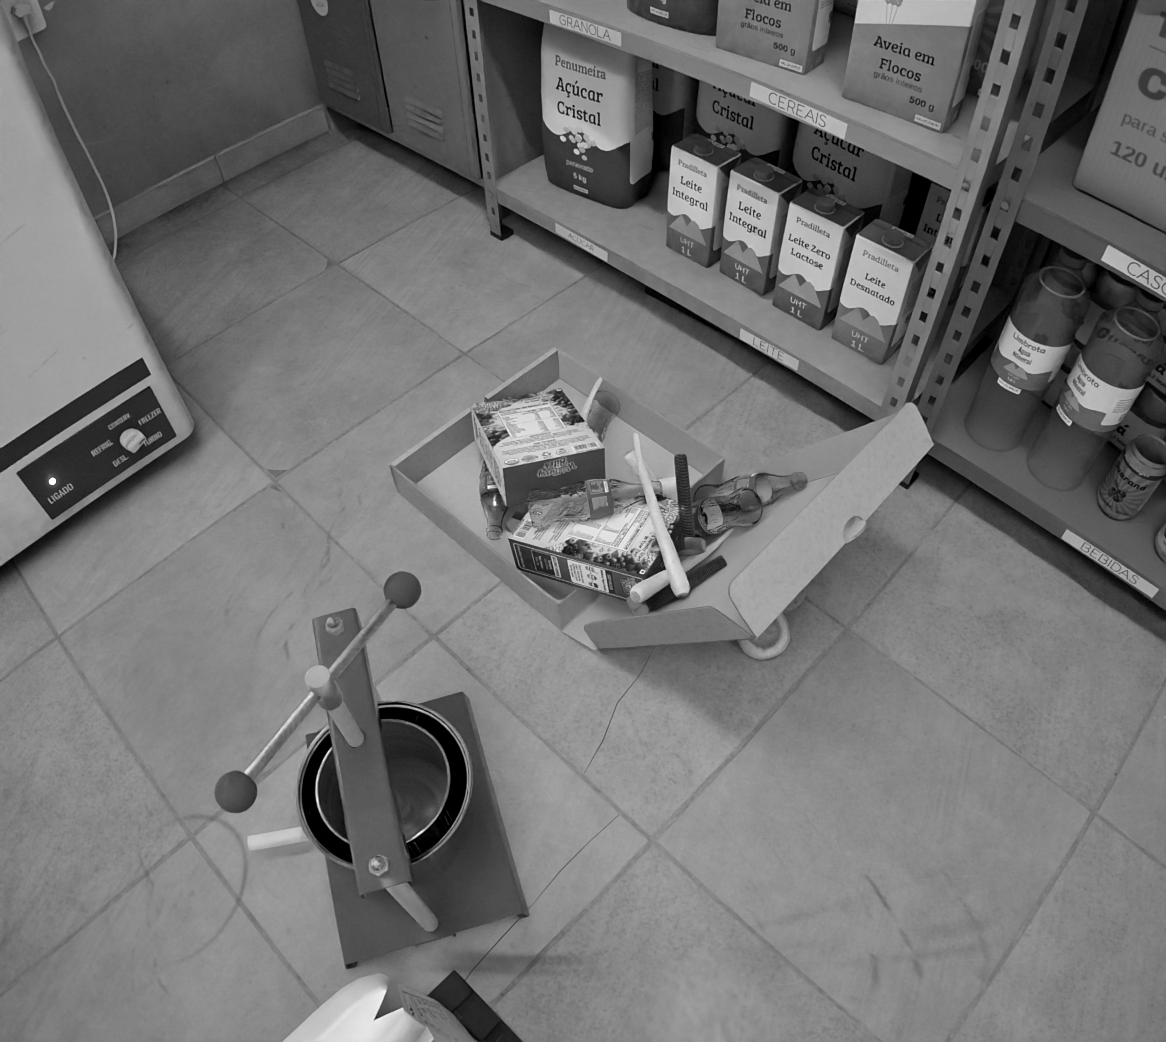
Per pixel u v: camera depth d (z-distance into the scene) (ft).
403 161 6.243
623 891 3.151
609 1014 2.887
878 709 3.569
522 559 3.748
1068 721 3.500
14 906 3.075
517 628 3.841
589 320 5.078
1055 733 3.470
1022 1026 2.782
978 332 4.409
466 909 3.022
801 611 3.866
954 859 3.175
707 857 3.223
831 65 3.531
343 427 4.597
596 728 3.551
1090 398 3.314
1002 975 2.900
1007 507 4.201
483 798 3.274
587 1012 2.893
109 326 3.630
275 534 4.176
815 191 4.075
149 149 5.595
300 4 5.586
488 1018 2.756
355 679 2.696
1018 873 3.125
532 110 5.325
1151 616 3.796
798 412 4.606
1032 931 2.988
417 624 3.862
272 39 5.768
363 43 5.359
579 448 3.735
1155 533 3.603
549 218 5.073
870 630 3.799
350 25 5.331
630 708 3.602
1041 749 3.430
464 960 3.006
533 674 3.704
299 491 4.336
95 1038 2.792
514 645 3.790
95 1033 2.803
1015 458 3.876
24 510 3.802
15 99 2.756
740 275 4.600
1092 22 3.398
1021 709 3.544
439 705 3.512
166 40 5.200
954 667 3.676
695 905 3.113
